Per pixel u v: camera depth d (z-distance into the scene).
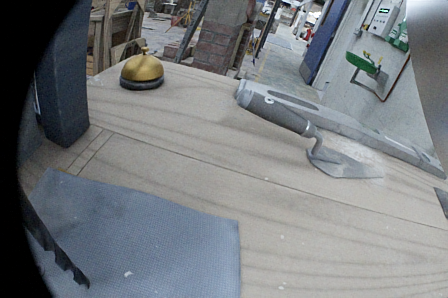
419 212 0.324
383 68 1.589
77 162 0.173
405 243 0.254
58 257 0.068
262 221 0.212
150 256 0.145
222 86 0.408
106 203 0.159
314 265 0.192
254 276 0.167
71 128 0.174
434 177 0.476
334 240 0.223
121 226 0.151
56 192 0.137
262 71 3.597
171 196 0.196
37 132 0.148
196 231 0.178
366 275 0.199
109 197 0.164
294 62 5.045
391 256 0.229
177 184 0.208
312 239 0.215
